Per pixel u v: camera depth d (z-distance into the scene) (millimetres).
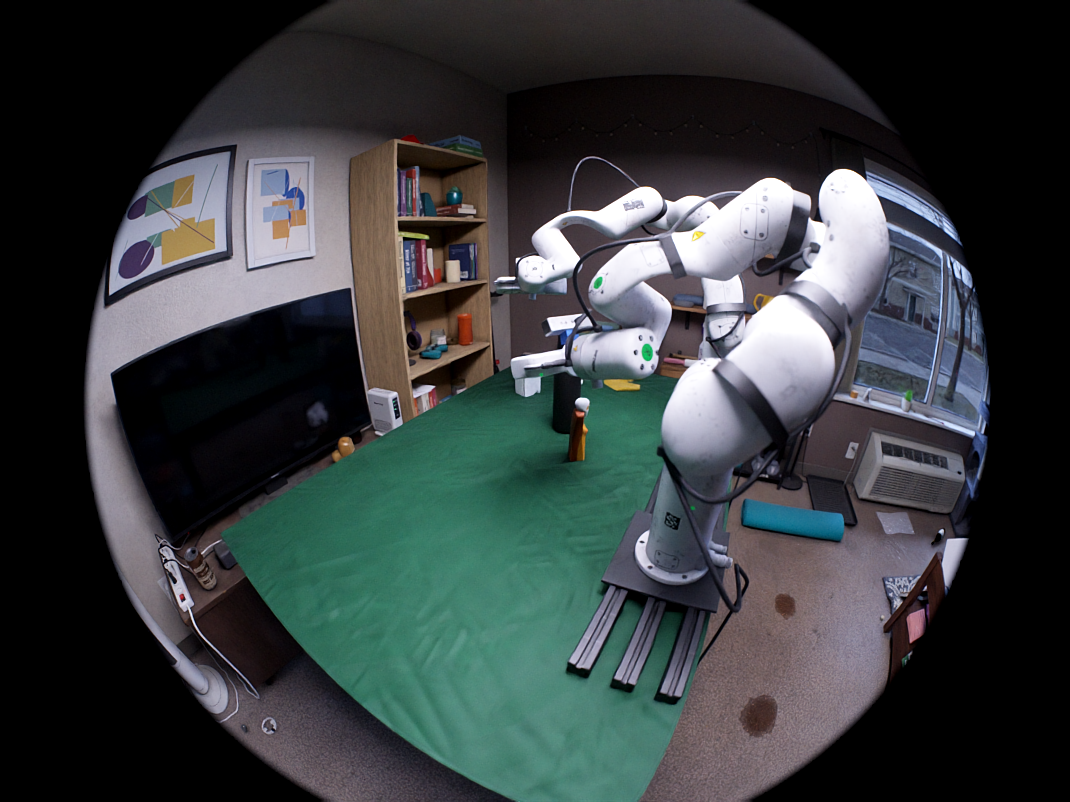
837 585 1126
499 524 658
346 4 529
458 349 1800
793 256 333
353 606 459
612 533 630
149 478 581
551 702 341
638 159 1793
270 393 985
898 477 1390
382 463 839
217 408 811
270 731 554
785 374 262
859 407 1640
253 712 602
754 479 290
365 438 1462
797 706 673
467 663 393
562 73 1608
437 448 909
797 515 1503
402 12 763
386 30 890
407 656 393
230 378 841
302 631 394
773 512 1558
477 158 1477
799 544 1426
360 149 1217
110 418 510
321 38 718
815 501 1695
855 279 247
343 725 716
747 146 1457
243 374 883
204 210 705
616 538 617
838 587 1114
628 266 454
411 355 1730
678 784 542
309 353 1101
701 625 401
